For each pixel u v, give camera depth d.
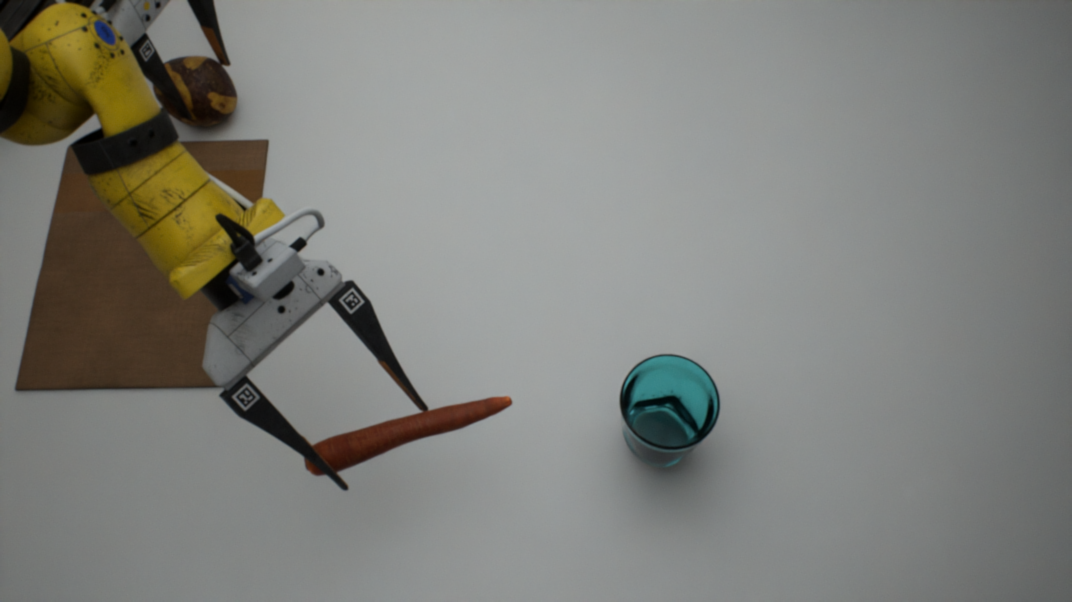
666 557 0.891
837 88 1.097
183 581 0.892
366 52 1.134
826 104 1.089
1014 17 1.132
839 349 0.969
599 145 1.074
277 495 0.923
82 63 0.670
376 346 0.805
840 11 1.142
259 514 0.916
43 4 1.131
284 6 1.165
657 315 0.989
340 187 1.060
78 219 1.045
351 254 1.026
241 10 1.164
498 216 1.040
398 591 0.884
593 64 1.119
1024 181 1.043
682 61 1.118
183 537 0.909
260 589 0.888
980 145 1.062
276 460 0.937
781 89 1.099
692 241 1.023
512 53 1.128
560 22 1.145
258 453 0.940
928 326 0.977
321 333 0.990
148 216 0.710
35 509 0.923
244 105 1.107
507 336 0.984
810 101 1.091
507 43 1.134
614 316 0.990
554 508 0.912
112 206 0.715
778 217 1.032
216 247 0.687
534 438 0.940
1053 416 0.936
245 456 0.939
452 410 0.817
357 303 0.796
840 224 1.027
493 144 1.078
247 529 0.910
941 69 1.105
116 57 0.693
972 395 0.947
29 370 0.976
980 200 1.034
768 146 1.068
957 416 0.938
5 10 1.120
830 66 1.110
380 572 0.891
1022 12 1.135
